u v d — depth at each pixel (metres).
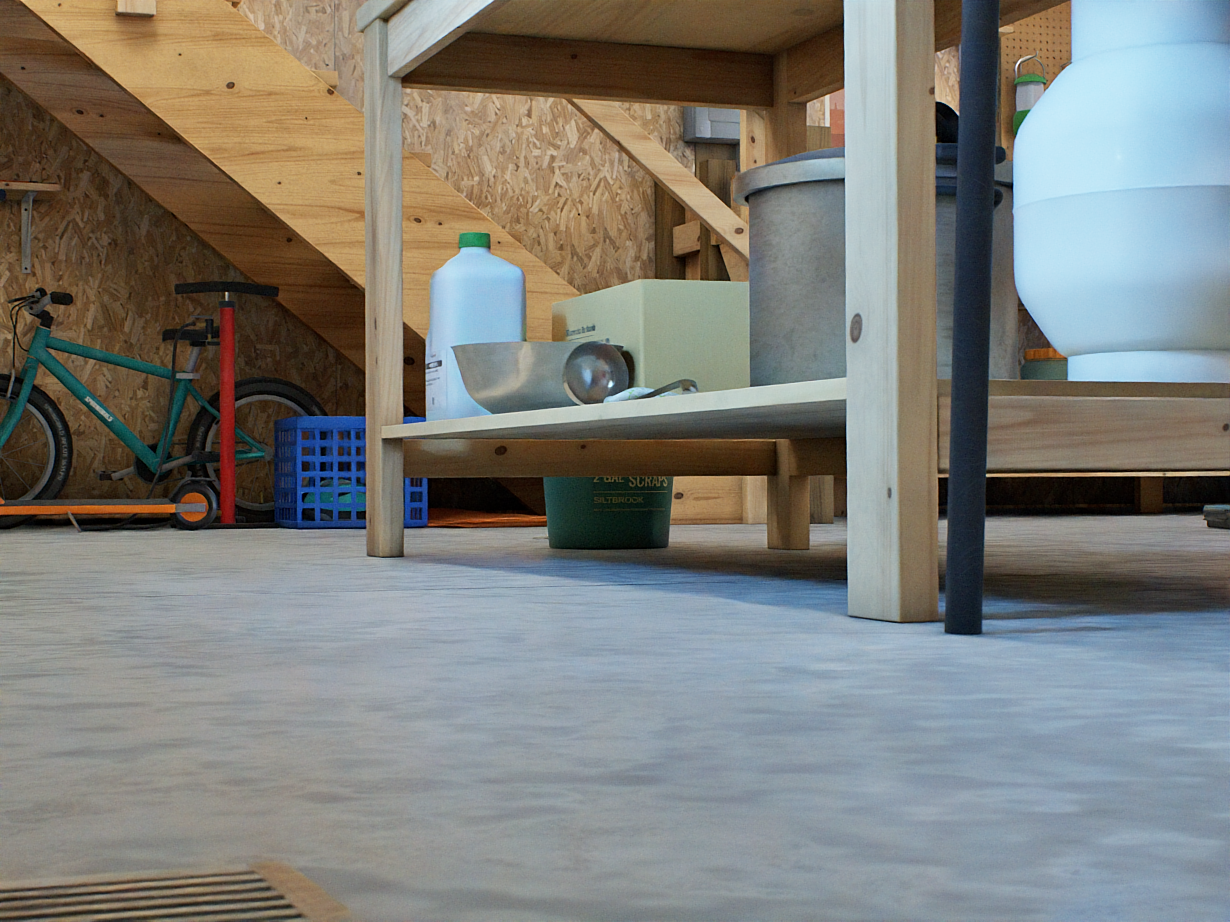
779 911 0.560
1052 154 2.046
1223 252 1.968
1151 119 1.980
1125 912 0.557
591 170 6.465
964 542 1.553
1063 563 2.866
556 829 0.693
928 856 0.641
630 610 1.869
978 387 1.553
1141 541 3.858
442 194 5.304
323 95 5.199
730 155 6.632
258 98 5.142
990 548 3.506
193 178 5.901
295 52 6.143
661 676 1.235
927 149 1.696
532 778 0.813
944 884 0.596
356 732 0.966
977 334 1.553
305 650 1.443
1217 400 1.794
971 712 1.036
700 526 5.330
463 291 3.057
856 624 1.672
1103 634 1.552
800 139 3.485
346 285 6.052
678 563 2.933
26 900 0.561
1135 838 0.671
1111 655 1.367
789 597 2.063
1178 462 1.779
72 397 5.906
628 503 3.550
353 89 6.203
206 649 1.457
